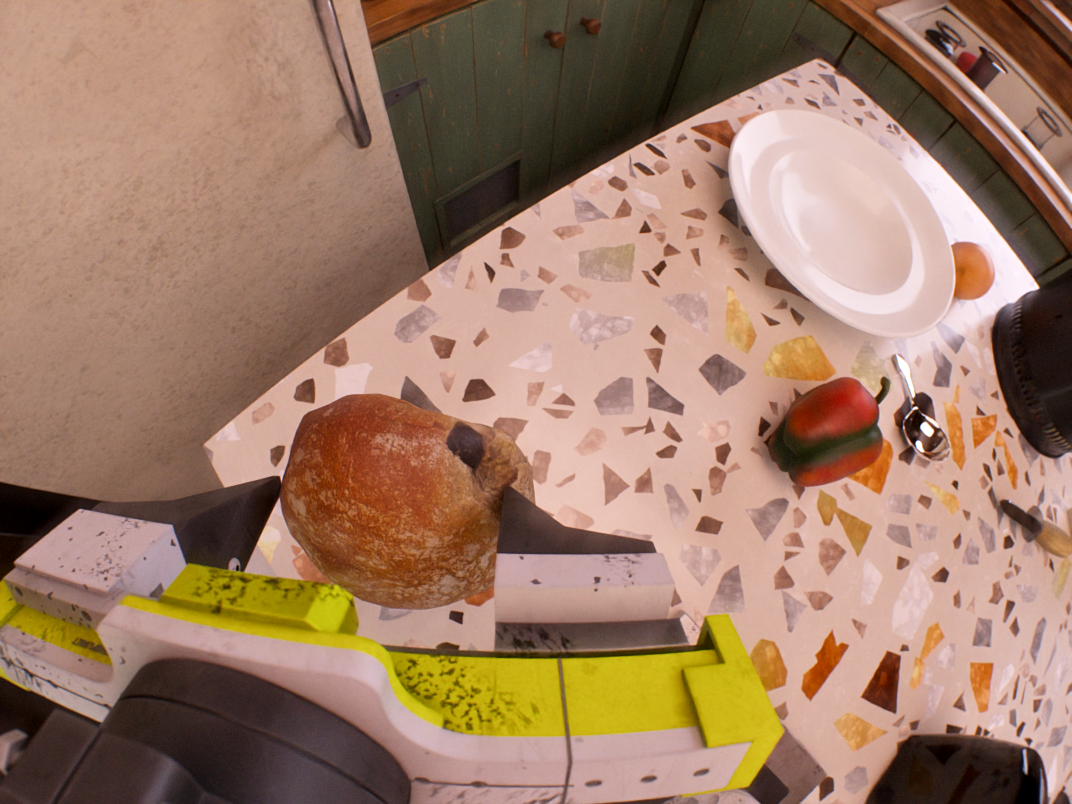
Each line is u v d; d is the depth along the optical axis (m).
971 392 0.397
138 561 0.085
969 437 0.383
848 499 0.359
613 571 0.098
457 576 0.153
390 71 0.560
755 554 0.344
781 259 0.368
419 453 0.142
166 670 0.054
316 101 0.337
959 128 0.588
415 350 0.374
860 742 0.299
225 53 0.245
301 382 0.362
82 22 0.154
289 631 0.064
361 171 0.442
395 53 0.539
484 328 0.382
